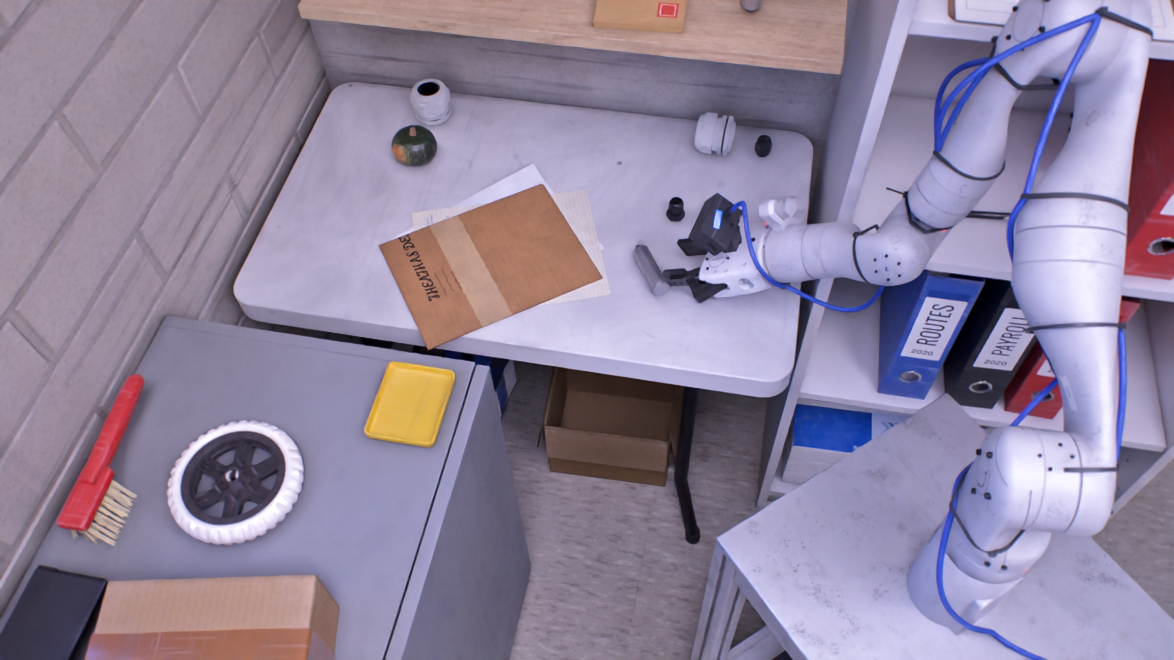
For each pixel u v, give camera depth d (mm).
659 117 1612
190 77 1286
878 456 1197
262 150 1506
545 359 1376
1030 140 1399
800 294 1261
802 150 1558
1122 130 853
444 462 1169
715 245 1241
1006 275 1271
